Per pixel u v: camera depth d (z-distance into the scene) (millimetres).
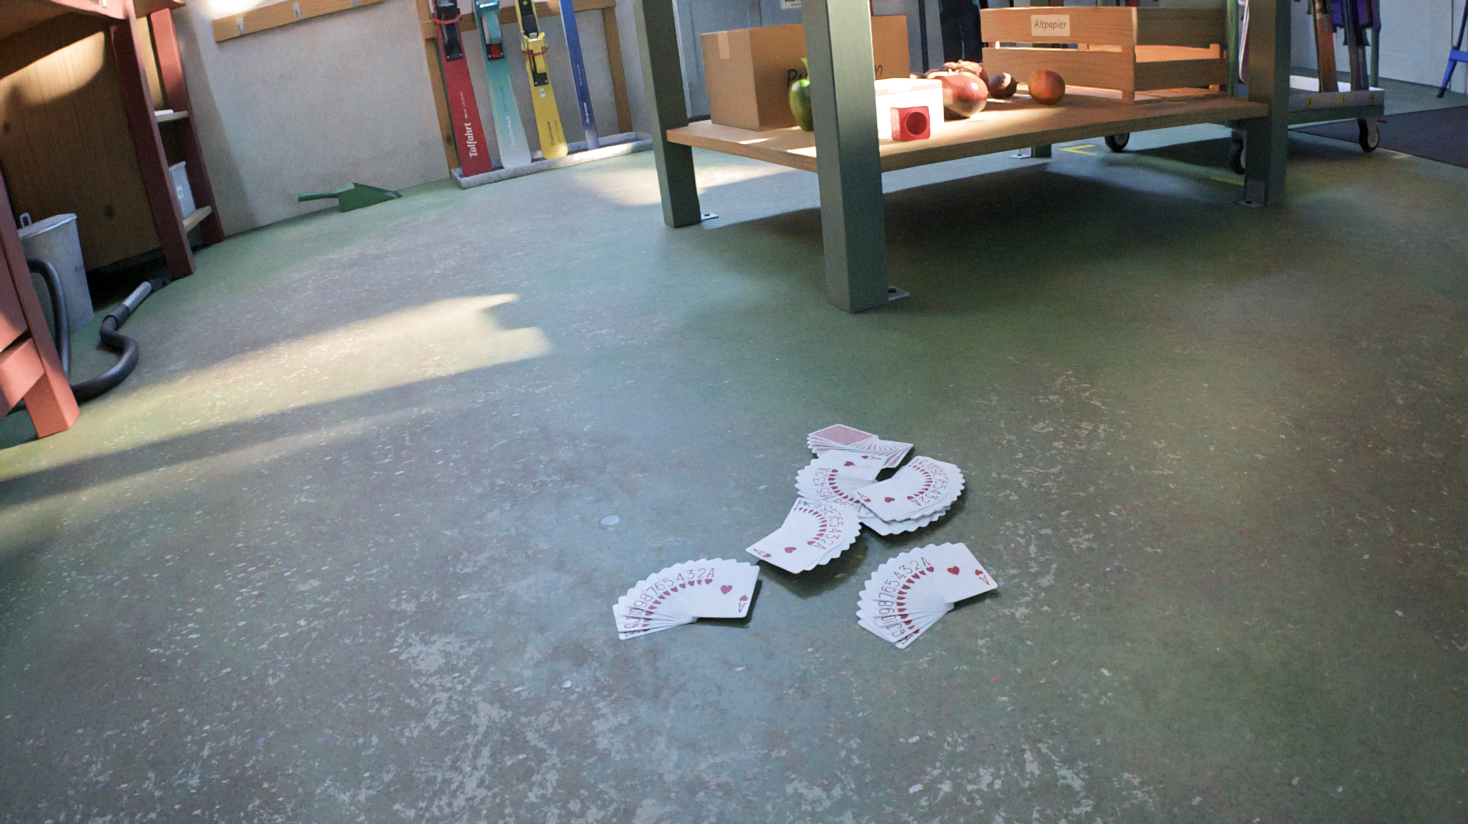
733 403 860
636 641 545
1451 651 405
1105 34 1300
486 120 2828
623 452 791
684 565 608
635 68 2981
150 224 1946
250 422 981
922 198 1615
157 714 500
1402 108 2702
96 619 610
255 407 1027
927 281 1145
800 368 921
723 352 991
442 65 2690
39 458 974
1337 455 625
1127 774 394
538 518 700
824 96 956
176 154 2335
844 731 454
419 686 521
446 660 543
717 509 682
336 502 764
